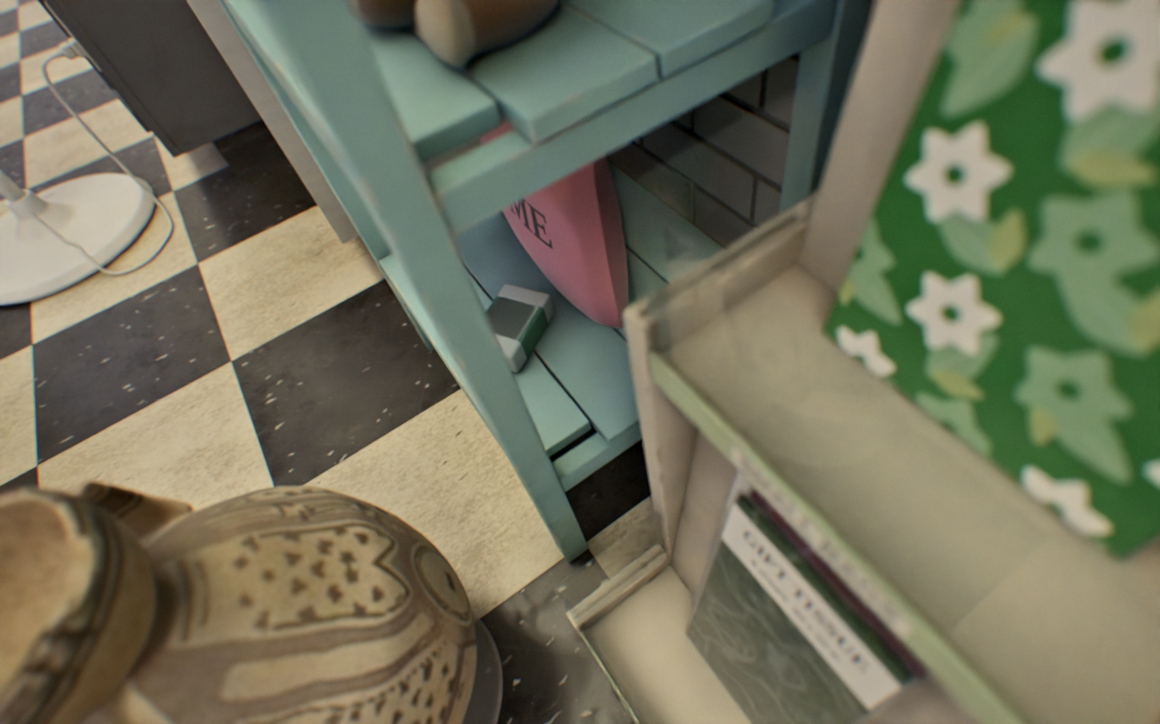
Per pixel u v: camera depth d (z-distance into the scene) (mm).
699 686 525
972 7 197
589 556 706
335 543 405
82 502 298
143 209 1257
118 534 299
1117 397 207
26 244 1198
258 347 993
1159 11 161
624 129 345
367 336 974
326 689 354
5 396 1007
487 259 749
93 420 946
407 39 378
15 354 1068
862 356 296
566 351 643
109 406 960
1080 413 219
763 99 552
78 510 289
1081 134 186
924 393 274
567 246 575
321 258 1111
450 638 451
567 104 310
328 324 1003
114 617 278
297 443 864
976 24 198
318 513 423
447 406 867
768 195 615
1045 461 238
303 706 345
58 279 1148
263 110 765
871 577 233
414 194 290
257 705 331
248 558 364
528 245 656
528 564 711
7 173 1482
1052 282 210
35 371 1034
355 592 388
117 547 292
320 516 421
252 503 417
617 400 596
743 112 578
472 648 496
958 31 203
